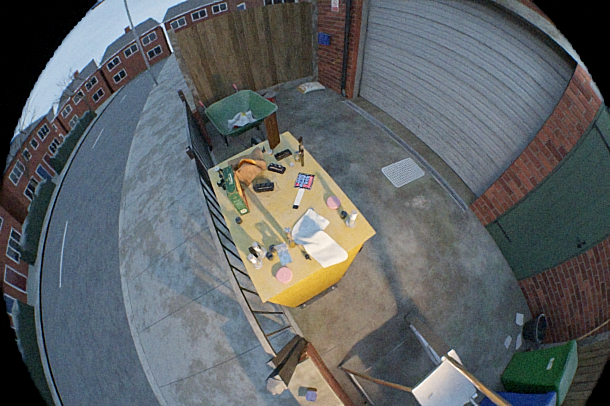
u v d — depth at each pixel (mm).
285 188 702
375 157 2002
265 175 730
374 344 1268
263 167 737
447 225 1656
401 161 1980
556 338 707
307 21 1698
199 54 1462
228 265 686
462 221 1674
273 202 678
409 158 2006
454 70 1111
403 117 2191
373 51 1755
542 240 938
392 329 1307
